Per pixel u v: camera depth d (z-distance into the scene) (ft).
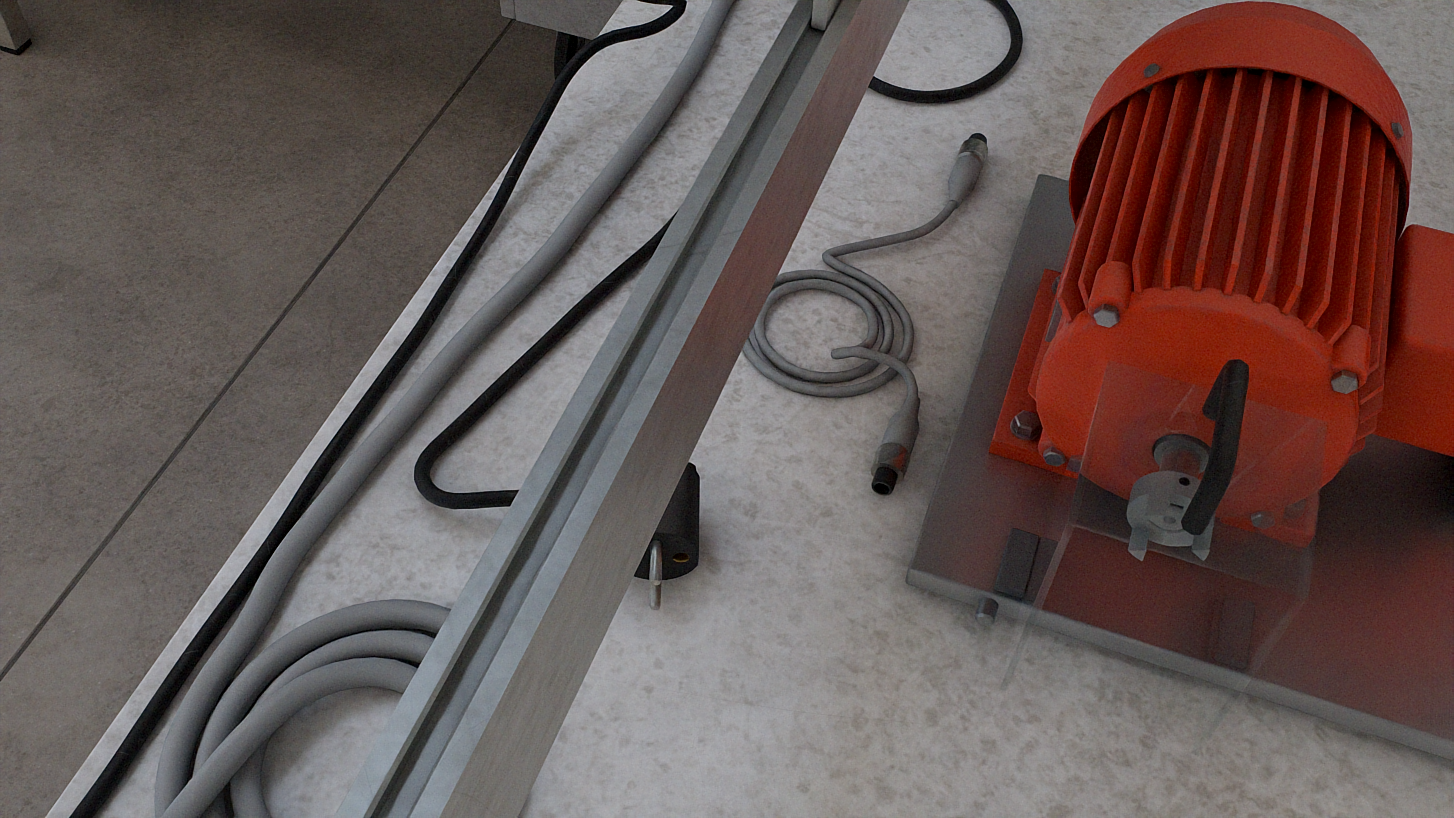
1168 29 1.997
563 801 1.704
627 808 1.701
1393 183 1.857
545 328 2.192
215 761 1.640
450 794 0.948
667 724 1.774
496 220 2.313
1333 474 1.725
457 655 1.017
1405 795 1.752
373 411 2.074
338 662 1.756
